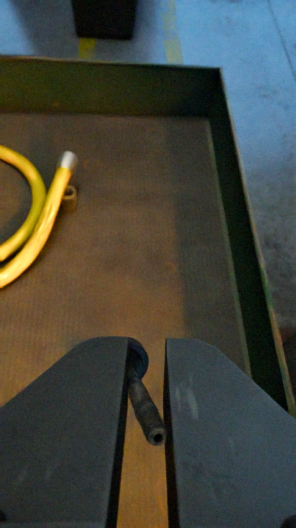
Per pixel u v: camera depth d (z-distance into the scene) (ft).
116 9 6.672
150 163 1.764
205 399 0.302
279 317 4.617
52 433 0.262
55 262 1.473
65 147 1.772
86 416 0.280
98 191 1.660
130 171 1.731
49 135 1.802
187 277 1.485
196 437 0.261
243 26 7.722
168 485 0.297
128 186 1.687
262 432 0.268
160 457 1.170
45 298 1.397
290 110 6.540
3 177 1.657
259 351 1.253
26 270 1.446
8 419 0.276
